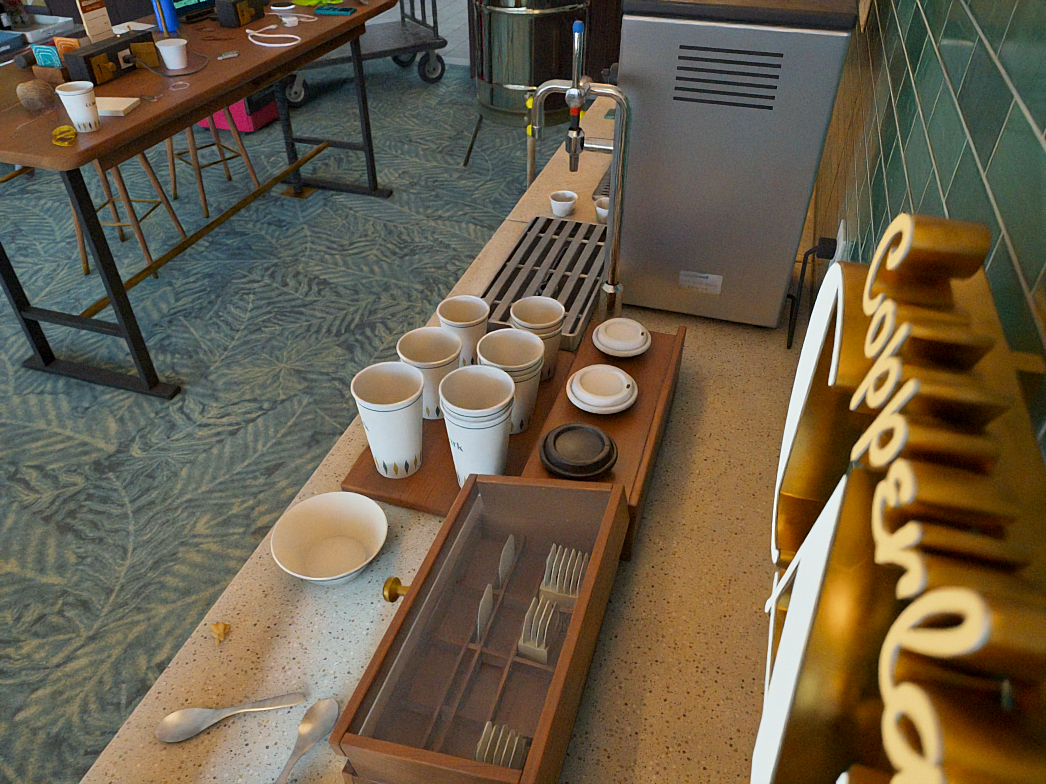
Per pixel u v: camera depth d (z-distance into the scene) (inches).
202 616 75.67
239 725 29.85
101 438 96.05
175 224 133.08
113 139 80.44
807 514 22.59
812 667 13.77
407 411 36.62
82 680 70.26
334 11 121.37
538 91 42.97
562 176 71.34
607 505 31.60
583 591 28.20
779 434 43.24
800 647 13.96
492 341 41.39
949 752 6.53
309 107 193.29
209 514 86.17
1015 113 17.29
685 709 30.41
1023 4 18.31
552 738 24.24
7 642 73.33
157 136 91.38
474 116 188.45
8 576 79.40
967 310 12.70
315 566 35.60
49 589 78.14
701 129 44.30
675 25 41.44
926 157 25.71
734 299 50.15
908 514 10.12
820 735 14.00
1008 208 16.50
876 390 12.18
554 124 141.22
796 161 43.76
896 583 13.06
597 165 73.40
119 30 111.89
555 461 35.20
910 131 29.49
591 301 51.75
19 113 85.50
